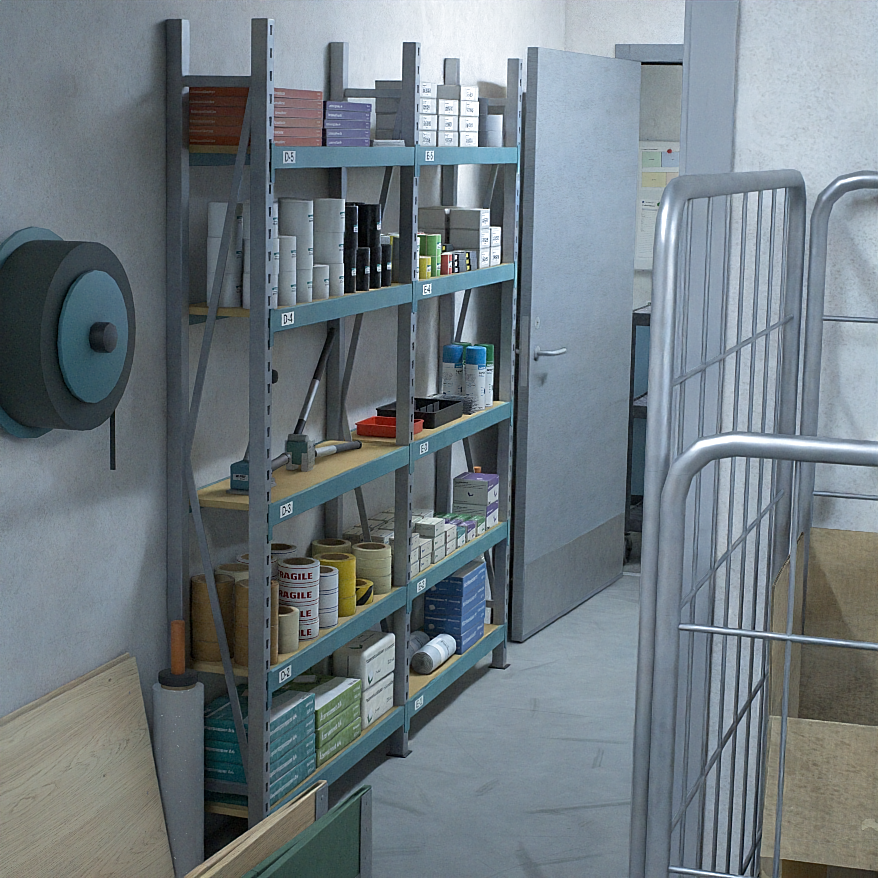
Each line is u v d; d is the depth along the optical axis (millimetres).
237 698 4331
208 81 4122
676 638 1578
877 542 2197
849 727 1934
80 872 3798
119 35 3936
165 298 4224
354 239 4674
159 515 4274
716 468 1856
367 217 4813
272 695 4618
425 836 4657
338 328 5131
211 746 4427
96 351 3591
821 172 2286
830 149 2279
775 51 2284
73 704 3847
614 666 6201
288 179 4828
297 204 4370
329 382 5163
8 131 3557
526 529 6398
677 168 8873
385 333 5589
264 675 4285
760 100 2298
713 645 2420
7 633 3685
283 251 4296
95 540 3997
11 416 3559
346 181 5097
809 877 1971
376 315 5507
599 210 6815
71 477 3881
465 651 5804
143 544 4209
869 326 2294
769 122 2299
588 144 6647
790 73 2281
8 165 3566
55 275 3457
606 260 6934
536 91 6148
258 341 4160
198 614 4388
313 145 4387
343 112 4548
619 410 7225
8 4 3523
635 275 9030
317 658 4582
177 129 4152
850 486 2331
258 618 4262
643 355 8765
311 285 4436
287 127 4240
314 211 4582
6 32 3524
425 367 5957
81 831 3820
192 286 4349
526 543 6410
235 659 4390
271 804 4423
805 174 2293
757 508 2138
